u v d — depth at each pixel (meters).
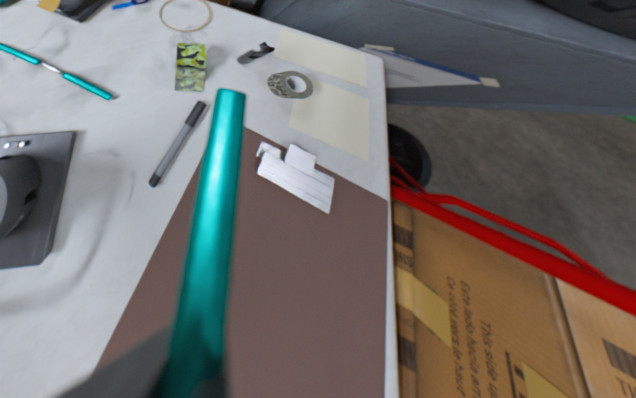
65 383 0.175
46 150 0.268
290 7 0.636
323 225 0.236
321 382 0.175
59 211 0.239
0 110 0.312
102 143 0.287
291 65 0.367
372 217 0.241
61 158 0.263
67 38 0.397
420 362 0.274
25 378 0.176
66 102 0.321
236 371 0.178
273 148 0.282
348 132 0.299
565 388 0.199
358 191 0.256
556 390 0.201
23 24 0.417
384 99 0.333
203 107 0.306
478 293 0.268
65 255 0.220
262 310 0.198
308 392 0.172
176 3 0.460
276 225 0.236
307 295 0.204
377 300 0.203
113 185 0.258
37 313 0.197
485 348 0.243
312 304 0.201
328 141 0.292
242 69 0.361
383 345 0.187
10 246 0.214
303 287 0.208
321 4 0.428
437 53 0.380
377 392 0.173
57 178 0.250
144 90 0.335
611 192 0.748
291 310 0.199
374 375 0.178
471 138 0.853
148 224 0.236
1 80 0.342
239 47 0.390
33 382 0.175
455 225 0.282
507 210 0.713
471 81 0.412
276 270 0.214
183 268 0.054
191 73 0.334
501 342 0.237
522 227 0.331
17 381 0.175
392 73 0.511
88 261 0.218
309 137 0.295
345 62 0.370
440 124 0.886
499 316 0.247
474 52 0.342
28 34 0.401
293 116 0.312
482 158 0.809
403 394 0.264
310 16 0.447
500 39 0.299
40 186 0.245
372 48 0.450
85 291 0.206
